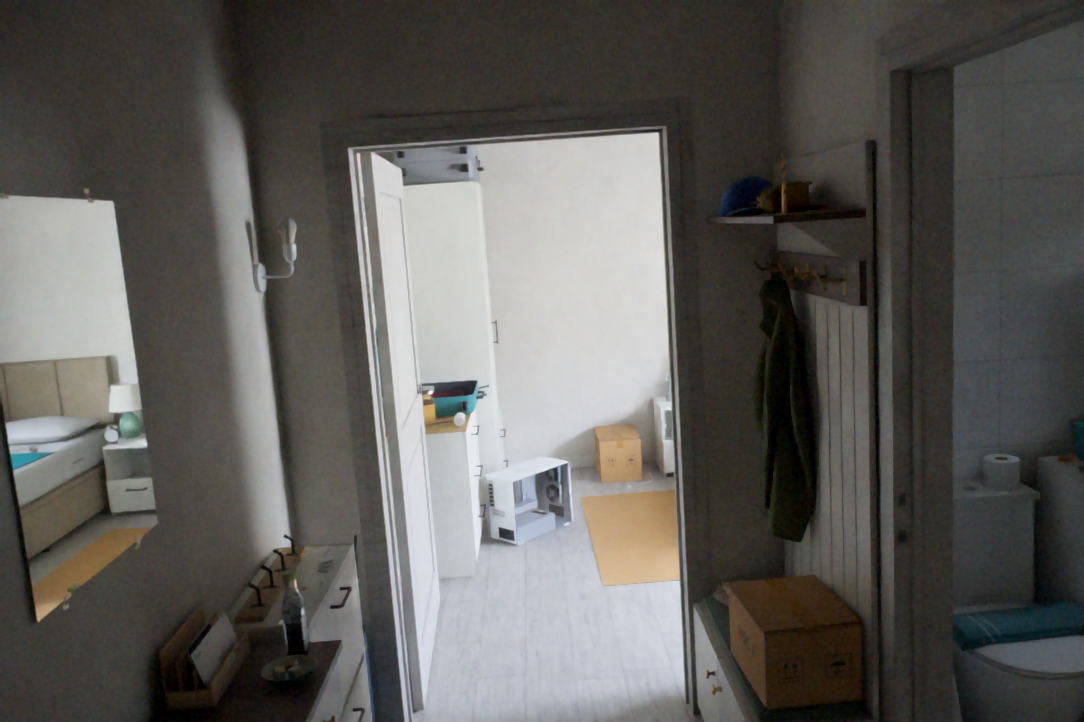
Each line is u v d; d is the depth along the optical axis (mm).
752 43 2894
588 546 4969
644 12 2874
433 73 2892
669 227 2994
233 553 2485
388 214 3466
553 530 5265
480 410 5426
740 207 2735
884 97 2059
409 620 3323
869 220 2166
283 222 2832
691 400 3057
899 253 2084
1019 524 2959
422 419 4175
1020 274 3022
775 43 2895
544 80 2901
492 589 4473
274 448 2937
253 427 2736
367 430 3054
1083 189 2982
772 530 2806
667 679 3494
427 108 2908
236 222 2711
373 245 3112
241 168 2797
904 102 2033
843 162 2290
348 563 2746
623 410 6514
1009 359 3065
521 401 6491
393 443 3220
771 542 3151
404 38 2874
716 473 3109
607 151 6233
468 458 4559
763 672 2380
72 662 1618
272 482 2889
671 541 4946
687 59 2898
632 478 6125
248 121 2904
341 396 3047
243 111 2858
